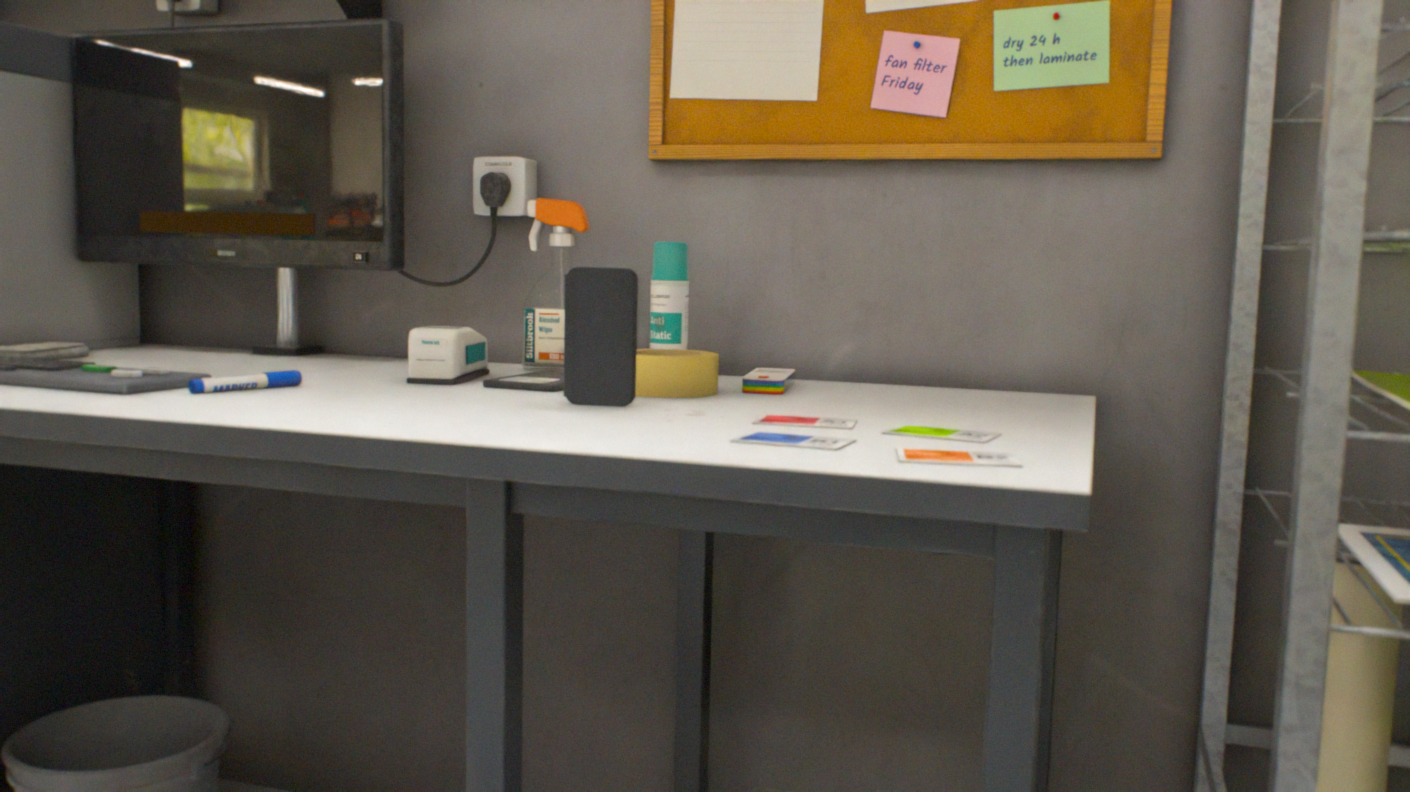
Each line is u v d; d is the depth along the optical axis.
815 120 1.623
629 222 1.733
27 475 1.699
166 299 1.999
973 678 1.646
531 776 1.877
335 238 1.669
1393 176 1.429
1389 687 1.298
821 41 1.610
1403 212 1.430
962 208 1.587
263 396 1.332
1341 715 1.296
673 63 1.674
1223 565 1.492
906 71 1.577
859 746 1.706
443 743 1.920
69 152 1.804
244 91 1.690
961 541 0.968
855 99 1.603
